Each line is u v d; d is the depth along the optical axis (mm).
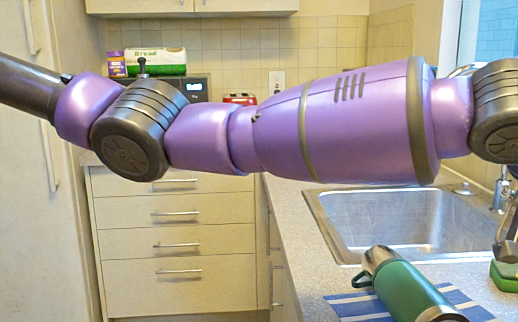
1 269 1804
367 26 2267
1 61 622
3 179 1708
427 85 442
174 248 1904
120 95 622
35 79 614
